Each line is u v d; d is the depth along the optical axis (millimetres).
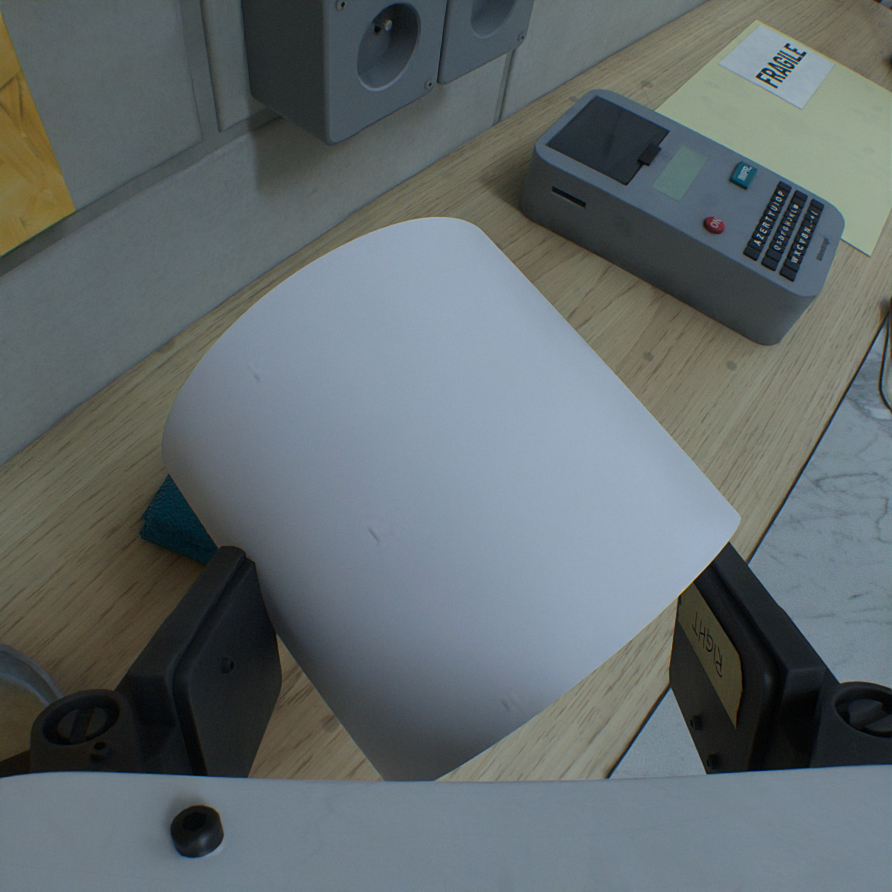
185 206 320
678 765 291
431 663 97
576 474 101
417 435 101
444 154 482
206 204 330
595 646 92
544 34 475
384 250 112
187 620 94
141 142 275
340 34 254
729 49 622
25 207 232
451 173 468
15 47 205
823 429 400
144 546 312
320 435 103
